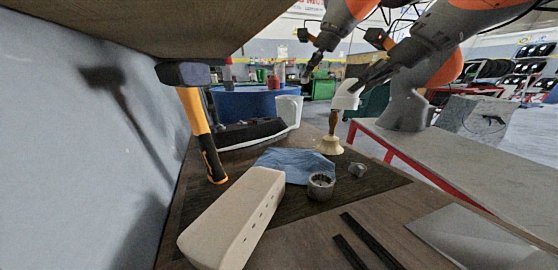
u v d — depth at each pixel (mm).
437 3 280
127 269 167
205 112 1724
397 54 334
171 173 350
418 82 752
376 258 205
